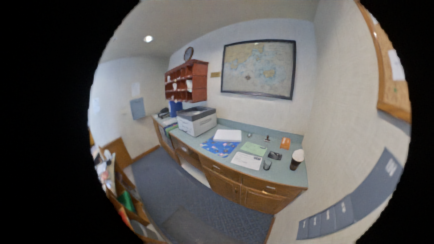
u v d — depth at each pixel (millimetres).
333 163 272
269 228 554
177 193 813
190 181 1111
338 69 291
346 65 213
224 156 673
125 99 616
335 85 346
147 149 1256
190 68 952
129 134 780
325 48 387
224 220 649
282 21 567
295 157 525
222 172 663
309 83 723
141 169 798
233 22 708
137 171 689
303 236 106
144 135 1195
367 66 86
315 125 621
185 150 1091
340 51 226
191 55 1082
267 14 529
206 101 1250
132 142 847
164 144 1322
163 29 406
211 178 812
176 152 1167
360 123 157
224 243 325
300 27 530
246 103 1032
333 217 83
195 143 777
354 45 108
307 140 742
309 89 741
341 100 293
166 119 1227
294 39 618
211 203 855
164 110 1600
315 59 616
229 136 927
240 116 1111
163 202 548
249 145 850
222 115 1210
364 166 94
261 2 351
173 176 1071
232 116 1154
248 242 375
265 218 713
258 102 977
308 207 281
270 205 626
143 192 447
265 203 637
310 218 173
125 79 490
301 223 187
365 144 117
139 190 413
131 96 758
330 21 178
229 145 820
